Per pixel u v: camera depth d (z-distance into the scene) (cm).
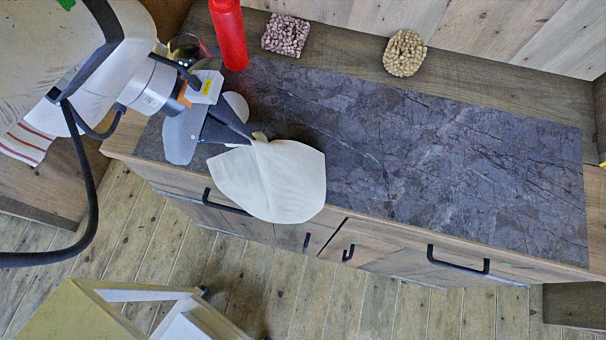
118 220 147.6
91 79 27.1
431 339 133.9
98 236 144.9
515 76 73.4
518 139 67.6
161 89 38.2
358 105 69.5
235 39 63.0
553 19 62.7
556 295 133.7
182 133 41.9
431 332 134.8
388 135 67.1
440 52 75.3
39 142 106.7
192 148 43.0
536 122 69.1
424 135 67.3
